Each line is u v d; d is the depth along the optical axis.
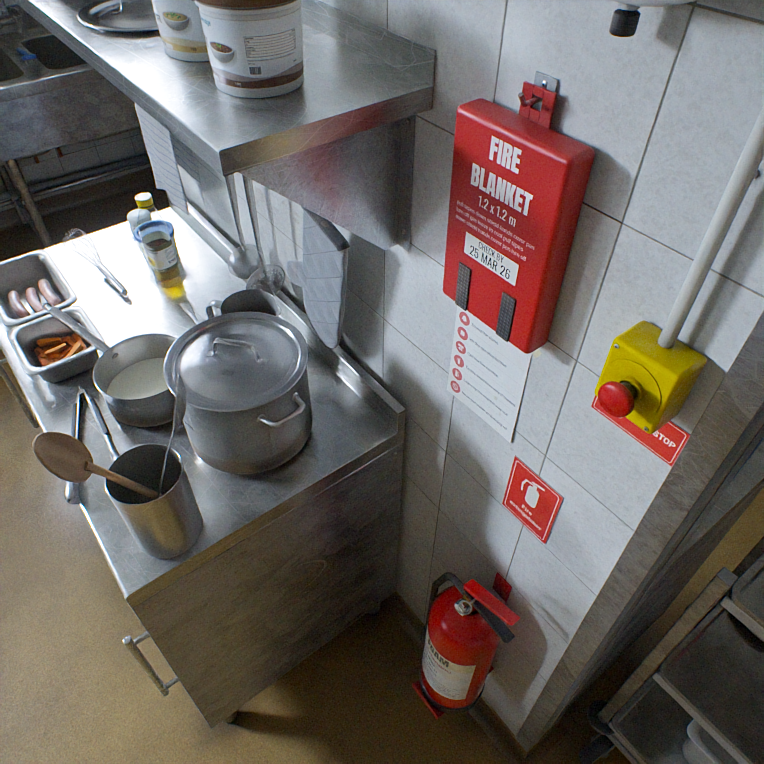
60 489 2.171
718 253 0.571
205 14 0.687
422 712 1.676
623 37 0.554
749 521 2.094
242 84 0.724
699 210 0.567
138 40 0.877
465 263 0.807
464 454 1.126
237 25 0.677
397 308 1.089
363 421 1.247
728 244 0.559
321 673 1.744
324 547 1.320
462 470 1.159
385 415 1.233
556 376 0.827
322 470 1.162
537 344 0.790
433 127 0.807
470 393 1.013
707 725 1.161
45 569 1.961
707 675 1.214
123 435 1.219
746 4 0.468
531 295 0.732
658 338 0.642
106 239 1.700
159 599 1.050
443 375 1.063
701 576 1.955
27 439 2.326
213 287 1.552
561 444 0.883
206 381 1.046
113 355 1.259
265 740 1.627
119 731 1.641
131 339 1.275
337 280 1.072
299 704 1.688
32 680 1.729
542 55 0.629
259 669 1.482
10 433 2.346
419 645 1.798
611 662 1.568
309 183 0.812
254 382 1.045
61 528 2.063
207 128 0.678
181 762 1.592
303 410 1.045
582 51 0.592
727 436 0.648
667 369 0.611
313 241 1.079
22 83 2.402
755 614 0.941
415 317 1.053
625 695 1.342
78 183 3.360
